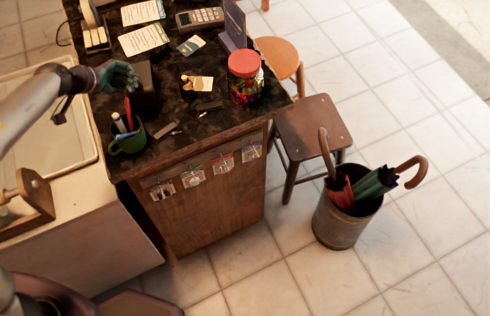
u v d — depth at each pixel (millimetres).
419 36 2659
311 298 1715
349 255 1820
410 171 2068
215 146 1173
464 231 1879
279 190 2015
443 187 2013
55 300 838
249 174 1443
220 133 1087
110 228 1239
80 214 1098
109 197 1127
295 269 1787
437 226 1894
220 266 1799
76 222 1116
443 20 2750
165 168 1136
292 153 1639
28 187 978
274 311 1687
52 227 1078
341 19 2769
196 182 1121
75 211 1103
